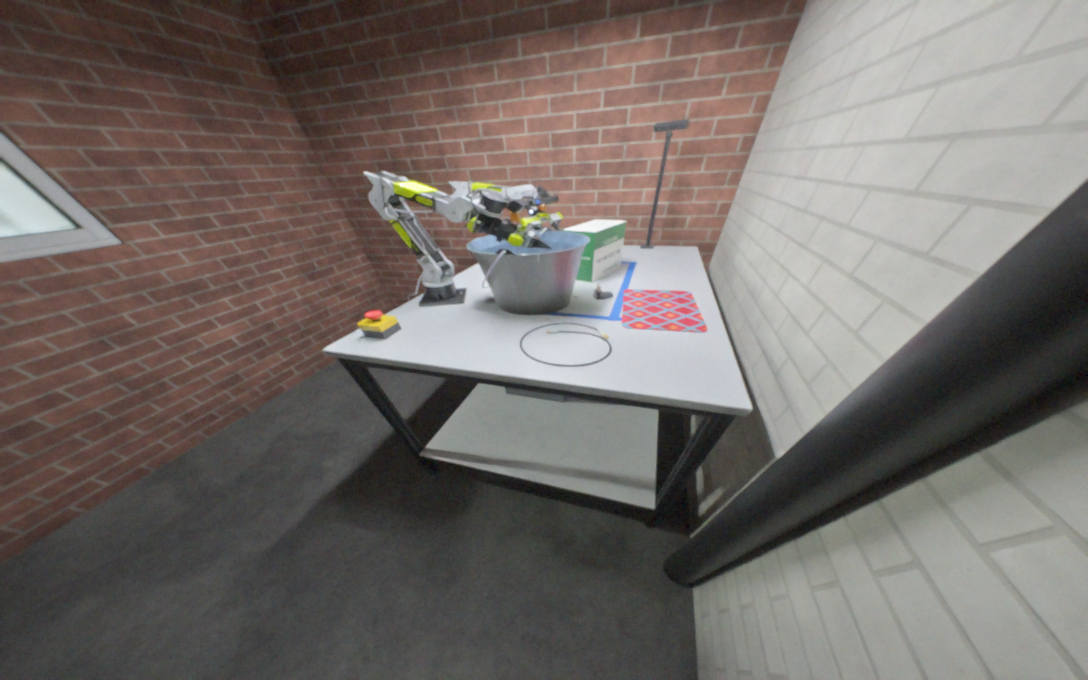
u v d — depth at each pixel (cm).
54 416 113.4
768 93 114.0
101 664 84.6
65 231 109.5
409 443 112.4
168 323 136.5
